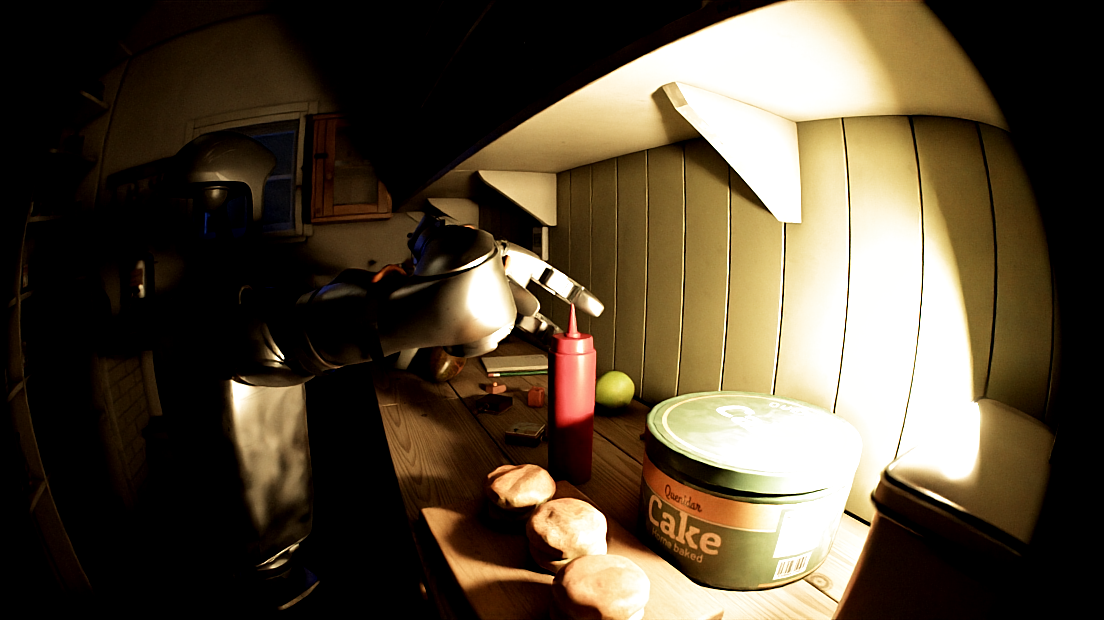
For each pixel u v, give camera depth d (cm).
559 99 48.7
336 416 154.3
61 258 103.8
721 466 34.3
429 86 185.3
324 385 235.5
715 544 35.4
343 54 197.3
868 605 16.6
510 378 100.3
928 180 30.6
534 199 108.4
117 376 159.4
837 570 35.1
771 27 23.2
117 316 179.6
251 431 40.6
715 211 62.5
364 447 204.4
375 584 158.3
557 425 54.7
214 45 164.1
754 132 43.4
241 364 35.1
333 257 223.5
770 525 33.1
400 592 155.3
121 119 149.4
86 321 133.9
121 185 163.3
